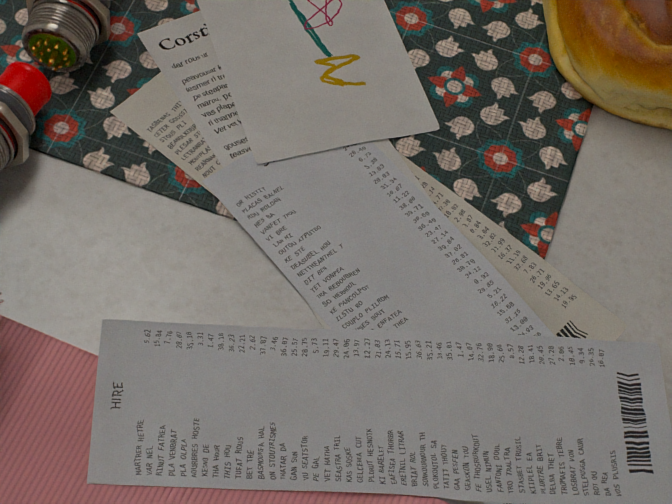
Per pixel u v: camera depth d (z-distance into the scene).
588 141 0.631
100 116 0.612
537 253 0.596
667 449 0.556
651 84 0.609
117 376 0.546
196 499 0.524
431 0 0.663
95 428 0.534
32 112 0.585
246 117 0.616
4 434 0.531
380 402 0.554
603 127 0.636
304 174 0.604
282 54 0.636
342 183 0.603
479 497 0.538
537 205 0.609
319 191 0.600
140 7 0.645
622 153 0.630
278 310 0.573
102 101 0.616
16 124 0.572
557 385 0.565
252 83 0.626
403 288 0.580
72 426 0.535
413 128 0.623
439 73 0.641
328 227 0.591
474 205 0.606
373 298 0.577
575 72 0.636
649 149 0.632
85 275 0.573
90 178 0.597
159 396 0.543
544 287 0.588
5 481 0.521
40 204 0.588
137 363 0.550
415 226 0.596
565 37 0.634
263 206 0.594
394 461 0.540
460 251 0.590
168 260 0.580
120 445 0.532
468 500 0.536
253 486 0.528
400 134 0.620
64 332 0.559
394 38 0.648
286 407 0.548
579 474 0.547
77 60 0.612
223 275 0.579
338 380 0.558
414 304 0.577
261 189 0.598
